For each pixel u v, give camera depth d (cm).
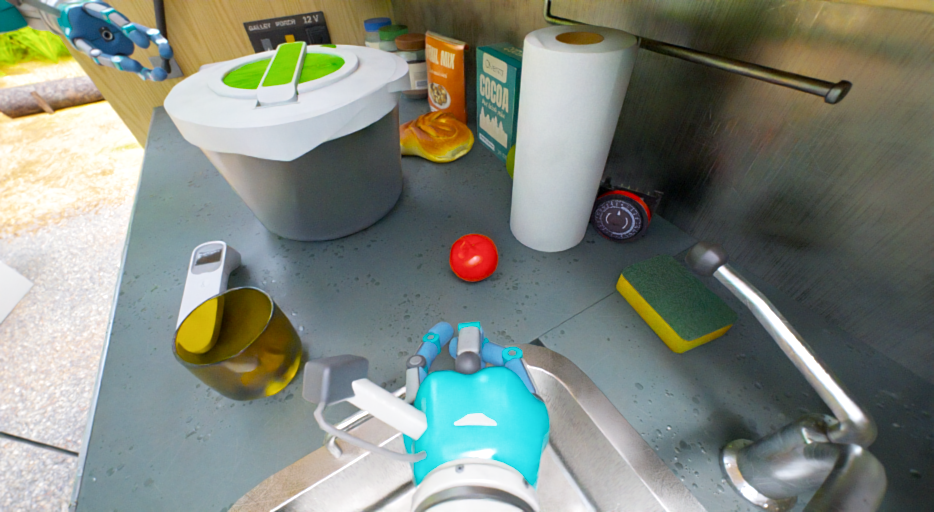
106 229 196.6
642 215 40.5
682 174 42.8
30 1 44.3
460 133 59.1
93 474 28.0
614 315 36.7
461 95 66.0
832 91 23.6
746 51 32.7
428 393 18.0
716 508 24.8
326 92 34.9
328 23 93.4
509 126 53.9
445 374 18.7
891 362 31.8
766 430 28.2
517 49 53.1
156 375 34.0
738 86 34.3
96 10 46.3
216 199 55.5
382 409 16.5
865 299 32.0
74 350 140.2
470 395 17.6
